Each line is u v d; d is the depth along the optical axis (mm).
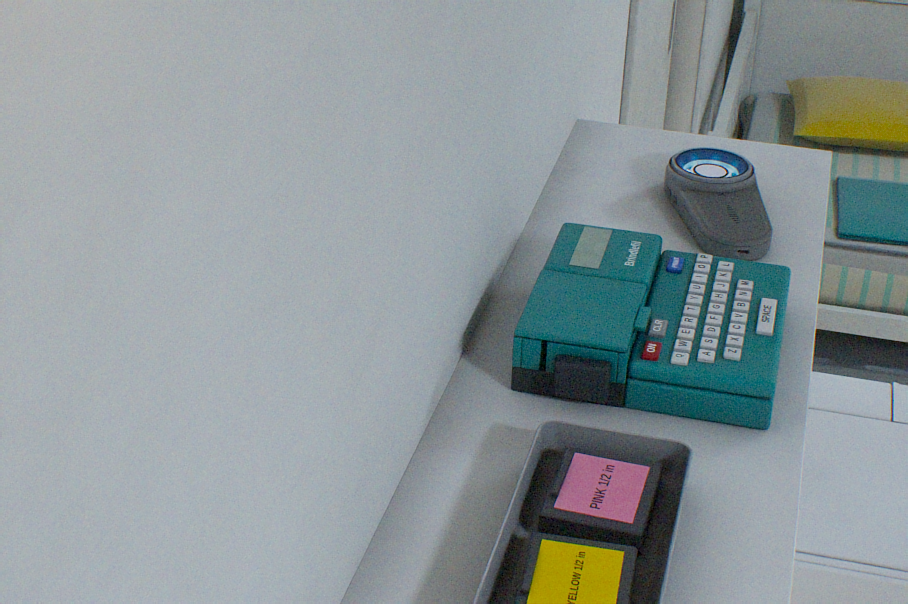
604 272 1115
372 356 848
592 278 1106
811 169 1414
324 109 693
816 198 1358
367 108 763
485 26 1011
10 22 409
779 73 4170
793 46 4125
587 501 914
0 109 411
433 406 1032
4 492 447
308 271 707
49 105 438
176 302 555
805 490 1595
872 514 1562
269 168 632
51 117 440
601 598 837
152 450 554
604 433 972
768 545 920
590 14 1483
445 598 868
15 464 451
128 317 515
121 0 473
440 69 904
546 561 863
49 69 435
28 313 444
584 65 1496
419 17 837
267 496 698
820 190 1374
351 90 731
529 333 1036
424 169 902
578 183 1369
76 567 504
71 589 503
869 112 3751
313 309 724
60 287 462
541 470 973
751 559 908
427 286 958
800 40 4112
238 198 601
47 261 451
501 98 1103
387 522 927
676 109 3191
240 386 638
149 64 500
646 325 1053
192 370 581
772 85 4191
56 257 456
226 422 627
